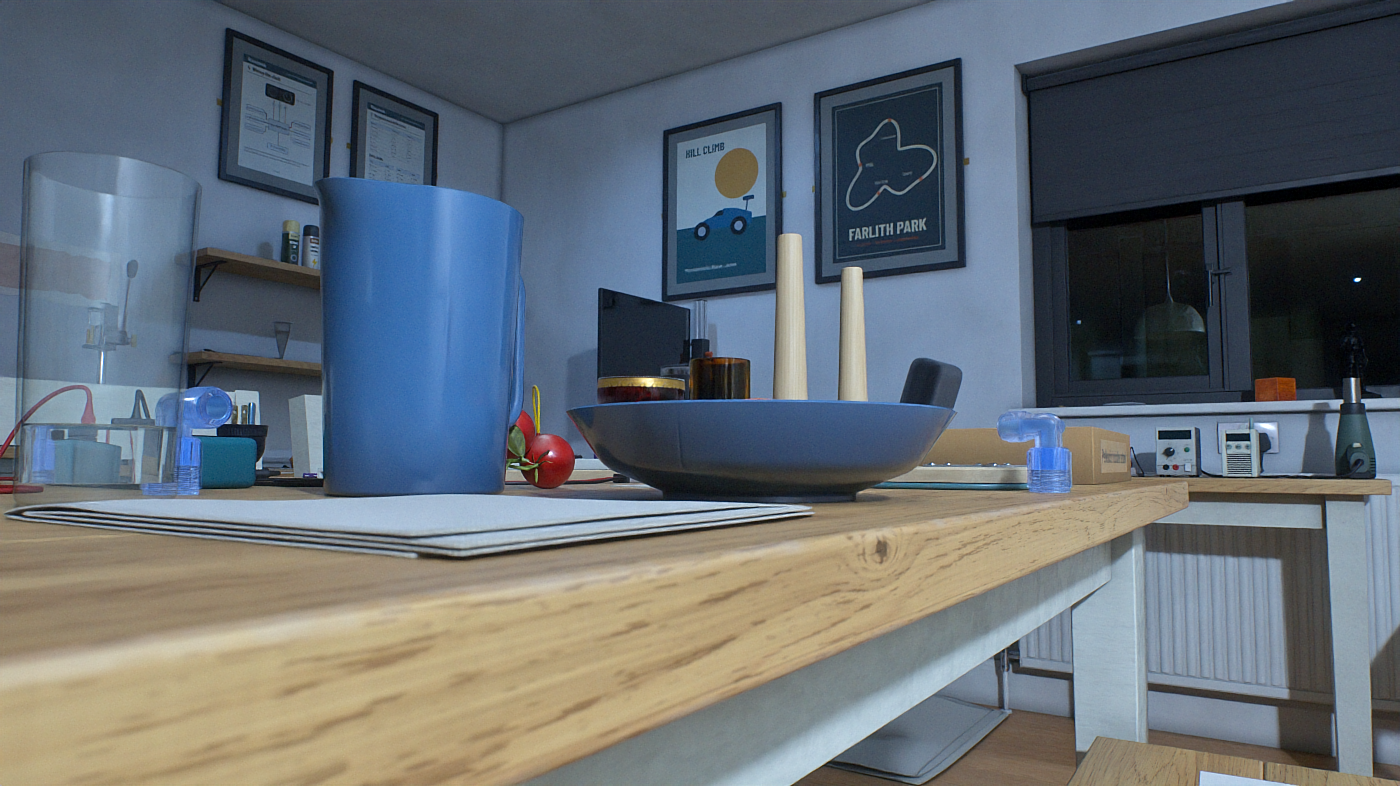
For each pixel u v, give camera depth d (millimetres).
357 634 123
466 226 497
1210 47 2724
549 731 154
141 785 99
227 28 3174
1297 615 2344
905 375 3099
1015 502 476
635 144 3845
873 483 471
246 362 2977
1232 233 2738
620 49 3519
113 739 97
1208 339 2771
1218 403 2537
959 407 2986
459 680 138
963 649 592
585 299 3944
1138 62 2835
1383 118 2500
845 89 3281
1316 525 2128
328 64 3528
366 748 124
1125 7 2776
